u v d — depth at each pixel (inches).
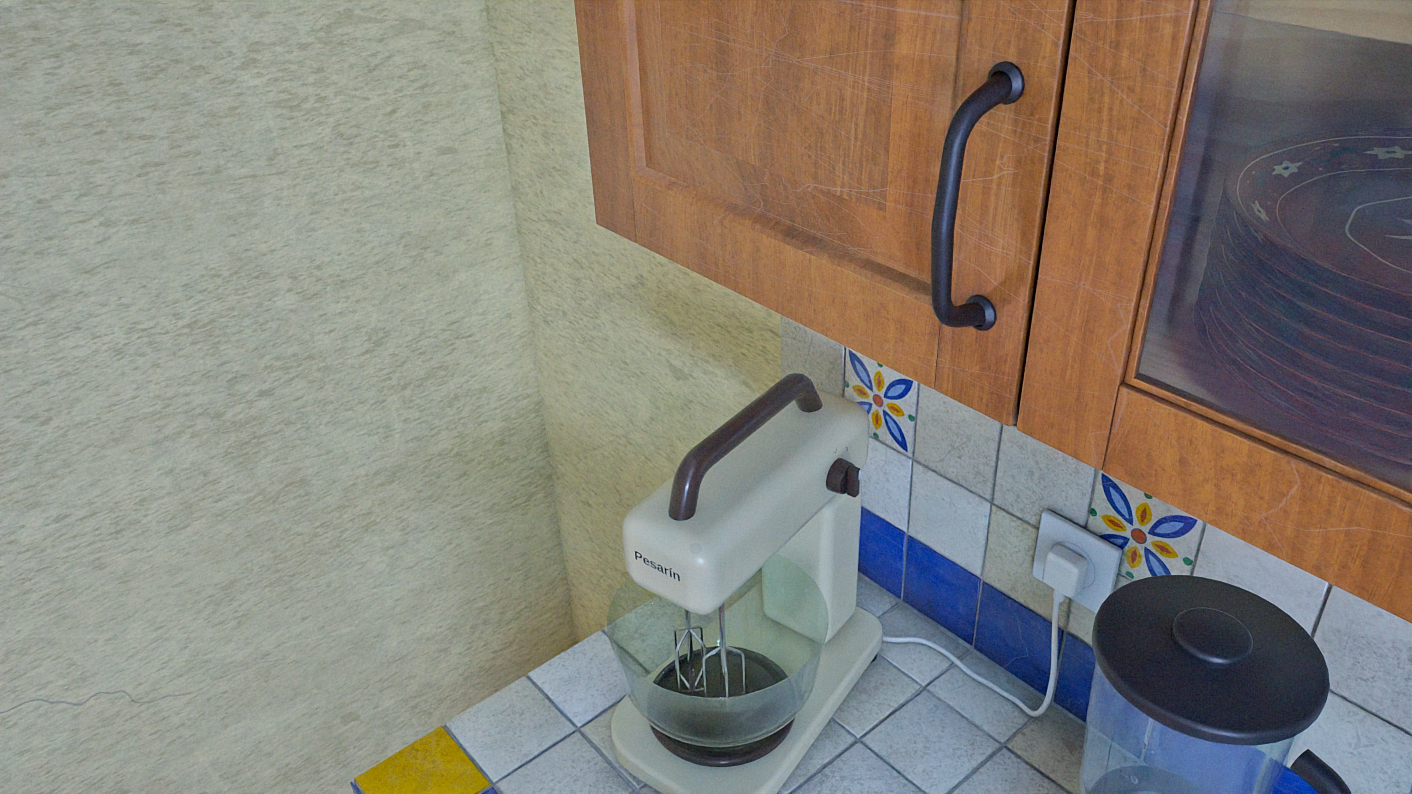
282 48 54.33
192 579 62.60
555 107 58.88
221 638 65.41
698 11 27.20
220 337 58.07
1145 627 29.46
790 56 25.32
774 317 50.98
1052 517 41.26
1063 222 21.22
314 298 60.72
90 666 60.58
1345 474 18.92
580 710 46.38
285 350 60.81
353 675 73.29
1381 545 18.74
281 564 66.13
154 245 54.01
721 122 28.15
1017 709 45.59
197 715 66.44
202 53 52.01
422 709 78.80
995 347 23.79
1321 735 36.12
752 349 53.31
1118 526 39.43
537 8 56.56
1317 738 36.28
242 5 52.33
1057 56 19.96
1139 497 38.24
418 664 76.80
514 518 77.34
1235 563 36.20
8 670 57.62
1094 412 22.38
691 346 57.45
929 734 44.65
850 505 44.23
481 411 71.61
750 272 29.54
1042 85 20.43
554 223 63.82
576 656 49.02
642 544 37.07
